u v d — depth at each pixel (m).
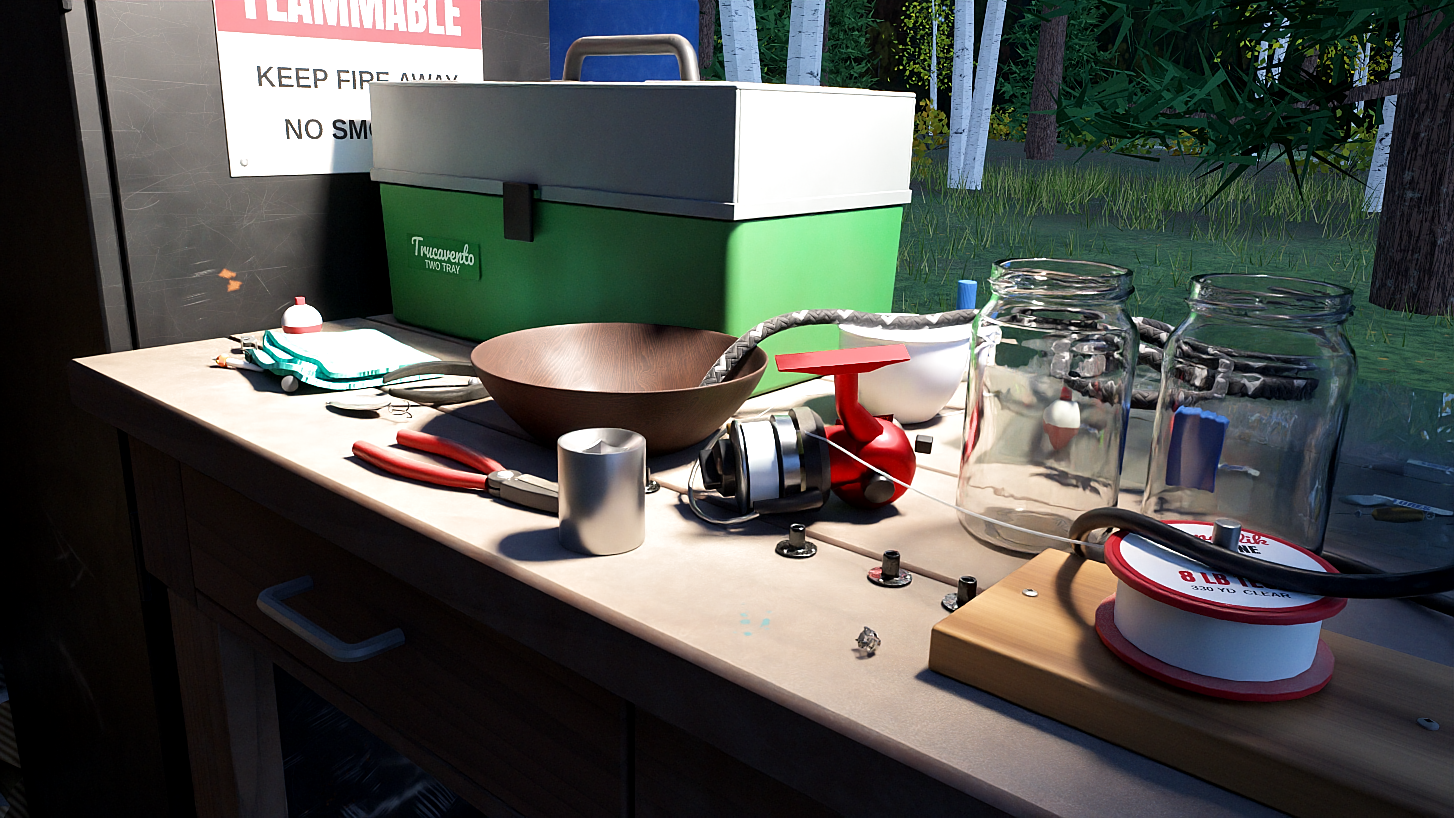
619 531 0.470
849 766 0.348
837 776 0.353
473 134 0.821
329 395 0.715
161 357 0.807
